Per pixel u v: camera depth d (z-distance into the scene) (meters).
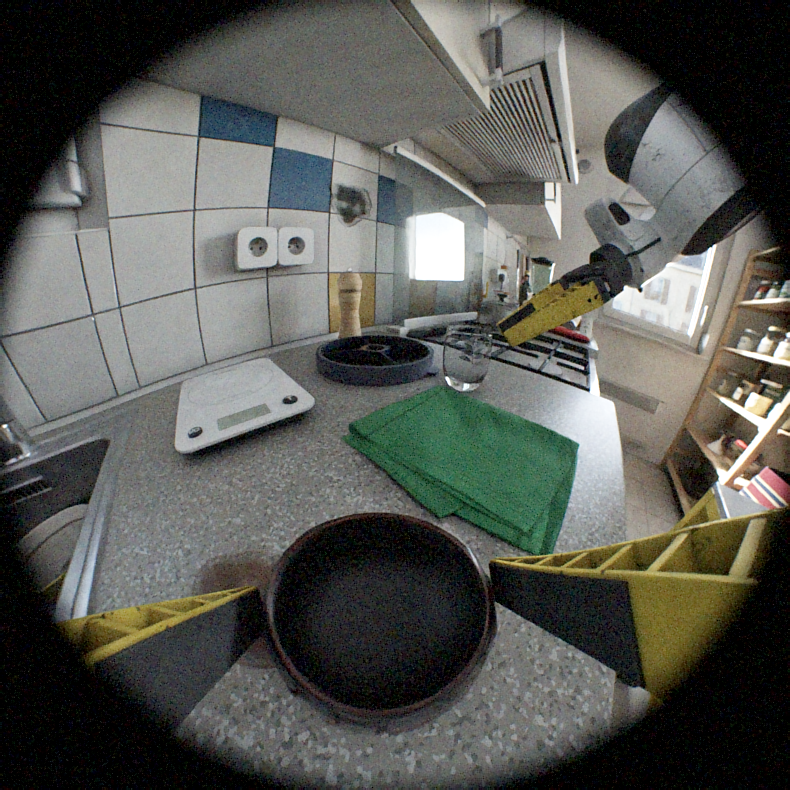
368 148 0.414
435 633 0.071
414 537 0.096
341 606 0.083
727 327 0.612
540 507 0.142
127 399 0.254
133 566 0.069
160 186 0.179
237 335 0.405
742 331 0.555
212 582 0.083
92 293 0.164
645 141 0.081
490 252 1.059
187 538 0.103
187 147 0.174
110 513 0.091
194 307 0.319
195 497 0.136
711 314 0.685
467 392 0.325
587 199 1.066
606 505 0.135
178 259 0.261
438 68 0.156
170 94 0.112
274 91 0.178
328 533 0.083
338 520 0.081
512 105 0.259
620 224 0.155
